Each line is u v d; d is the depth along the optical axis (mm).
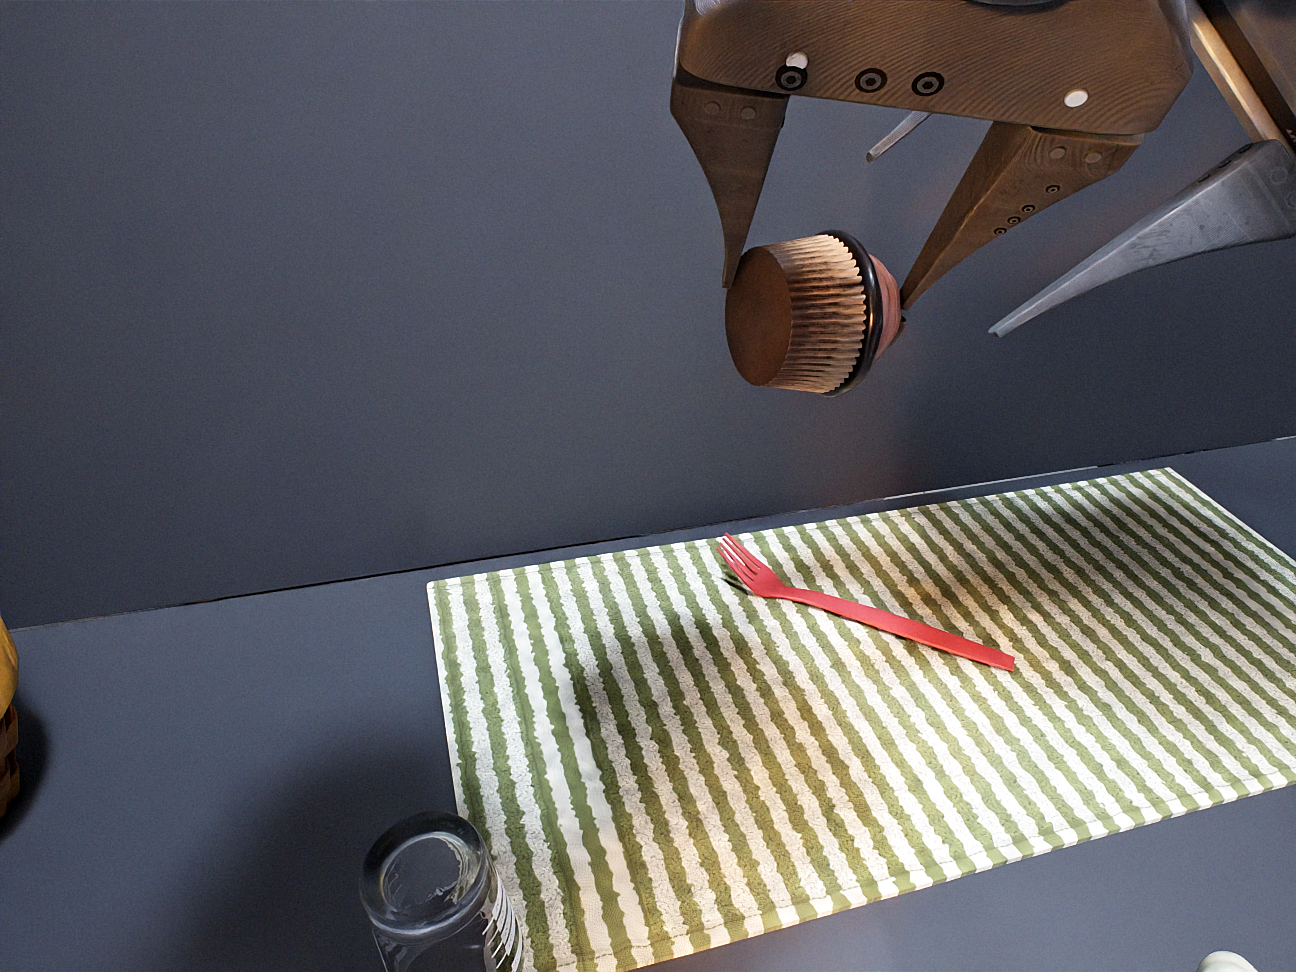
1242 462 788
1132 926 437
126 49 415
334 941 416
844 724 526
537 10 454
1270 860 469
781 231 562
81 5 401
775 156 533
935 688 552
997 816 479
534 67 468
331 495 578
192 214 462
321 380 532
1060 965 420
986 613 610
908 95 243
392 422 561
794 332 331
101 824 460
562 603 601
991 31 222
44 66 410
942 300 628
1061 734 527
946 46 227
